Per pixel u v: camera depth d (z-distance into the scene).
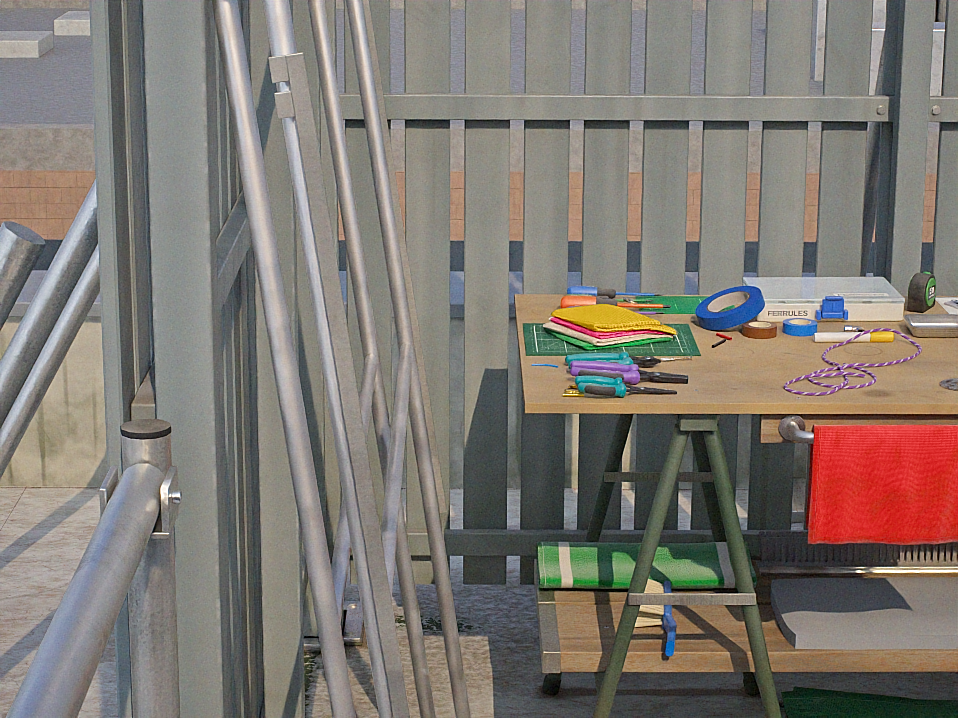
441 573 3.546
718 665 3.800
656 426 4.626
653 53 4.425
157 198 2.190
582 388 3.546
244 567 3.496
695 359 3.795
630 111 4.425
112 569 1.884
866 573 4.147
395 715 2.300
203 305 2.219
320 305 2.197
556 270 4.539
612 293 4.211
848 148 4.477
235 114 2.189
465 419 4.620
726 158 4.481
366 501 2.239
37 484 5.656
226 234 3.098
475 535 4.654
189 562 2.289
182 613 2.304
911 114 4.369
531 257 4.531
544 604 4.005
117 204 2.194
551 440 4.633
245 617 3.513
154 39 2.150
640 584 3.653
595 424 4.624
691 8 4.403
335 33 4.368
